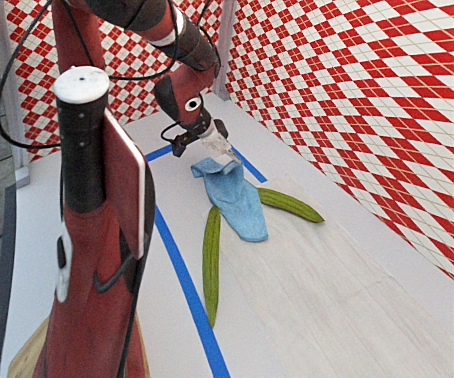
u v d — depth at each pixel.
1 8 0.741
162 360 0.660
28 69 0.874
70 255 0.470
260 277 0.750
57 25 0.549
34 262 0.757
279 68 1.047
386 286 0.803
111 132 0.386
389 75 0.788
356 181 0.921
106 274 0.478
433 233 0.843
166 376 0.651
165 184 0.913
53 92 0.943
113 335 0.482
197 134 0.752
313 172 0.989
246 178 0.944
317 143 0.980
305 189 0.935
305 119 0.996
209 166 0.943
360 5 0.801
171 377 0.651
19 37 0.828
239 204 0.866
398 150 0.823
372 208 0.915
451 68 0.721
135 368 0.631
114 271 0.477
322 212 0.887
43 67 0.896
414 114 0.779
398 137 0.814
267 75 1.100
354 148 0.895
